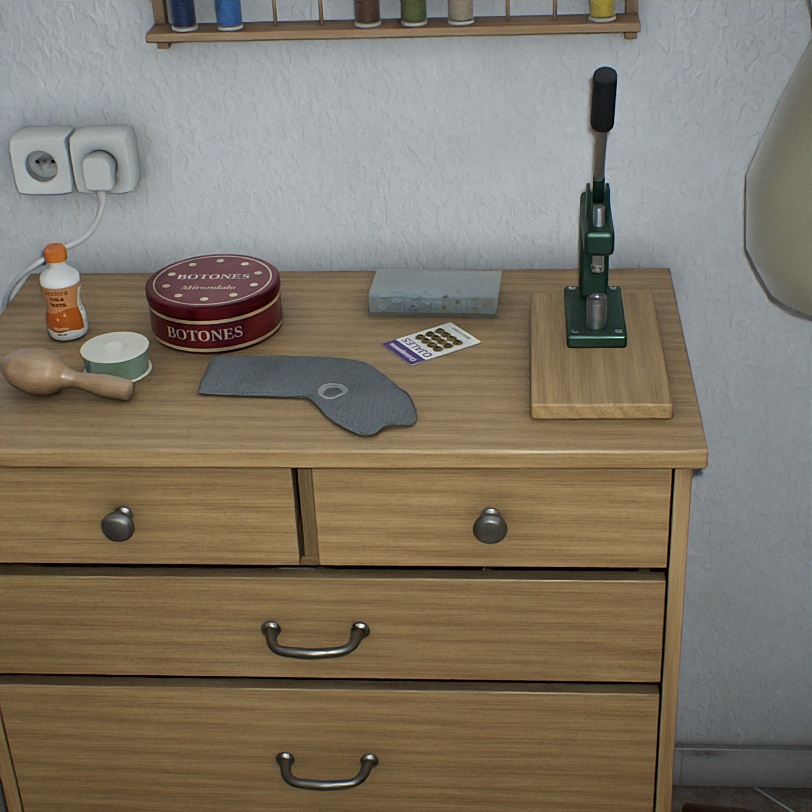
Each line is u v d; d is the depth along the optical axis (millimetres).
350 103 1719
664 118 1701
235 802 1693
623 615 1522
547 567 1623
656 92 1686
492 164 1743
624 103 1695
